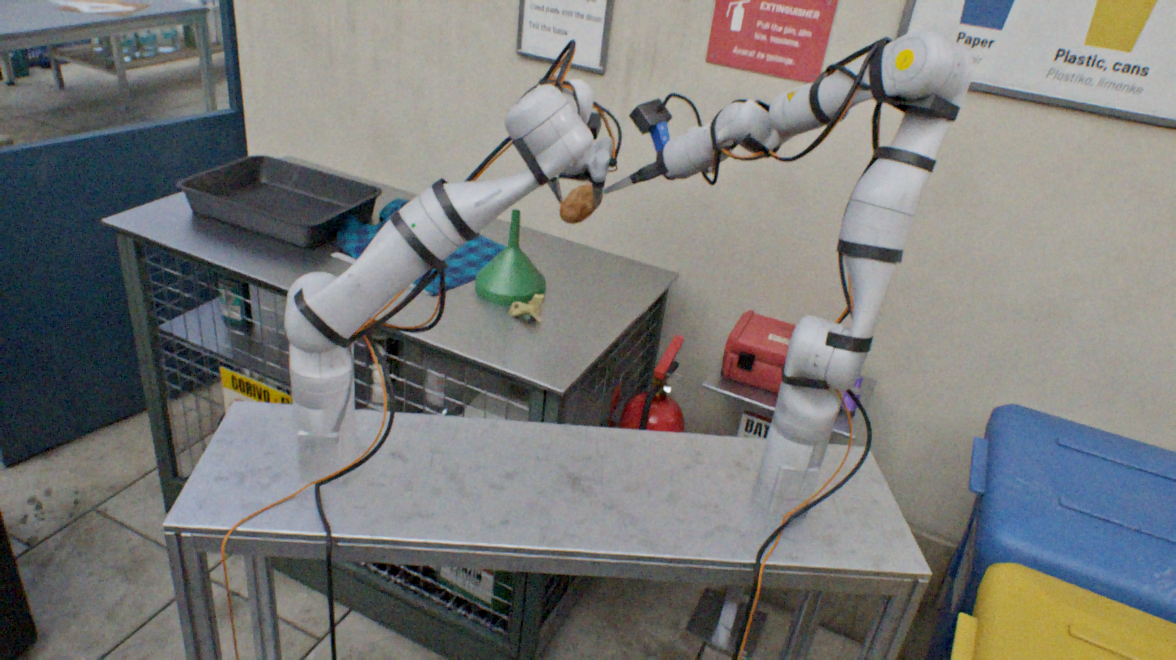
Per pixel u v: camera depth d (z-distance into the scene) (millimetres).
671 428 1889
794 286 2015
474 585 1998
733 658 1359
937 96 1167
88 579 2259
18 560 2291
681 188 2043
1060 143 1651
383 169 2434
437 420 1518
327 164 2522
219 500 1294
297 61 2416
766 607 2404
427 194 1173
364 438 1455
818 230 1934
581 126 1155
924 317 1906
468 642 2082
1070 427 1705
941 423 1988
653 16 1906
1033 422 1705
